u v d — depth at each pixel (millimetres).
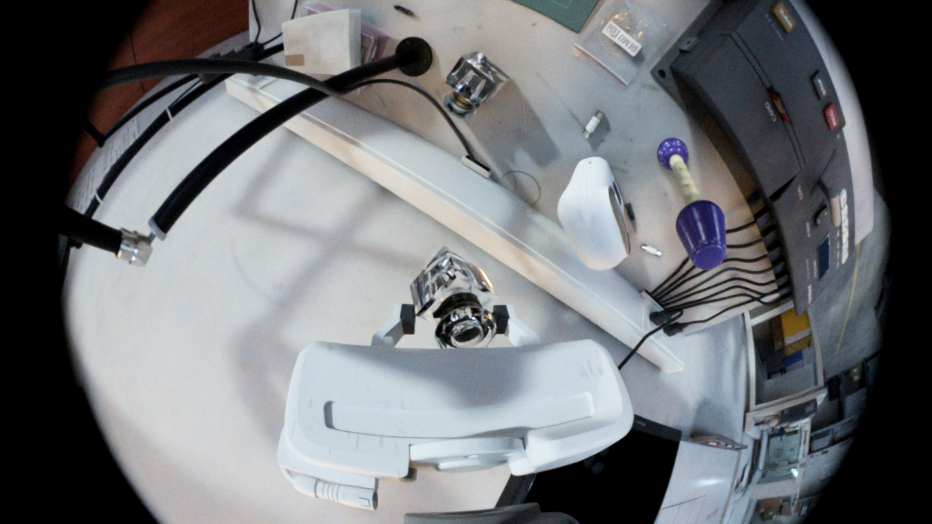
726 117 96
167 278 152
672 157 191
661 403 391
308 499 143
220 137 266
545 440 86
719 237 108
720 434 447
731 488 351
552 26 164
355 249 306
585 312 366
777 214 107
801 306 121
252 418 161
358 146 298
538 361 131
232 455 121
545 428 97
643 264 347
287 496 132
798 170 64
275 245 260
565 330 376
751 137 89
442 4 175
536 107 248
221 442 121
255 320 213
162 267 150
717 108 97
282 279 249
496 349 138
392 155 309
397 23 206
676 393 423
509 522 53
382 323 281
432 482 212
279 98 278
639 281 378
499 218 328
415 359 125
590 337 390
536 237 340
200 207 215
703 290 306
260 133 119
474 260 369
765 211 133
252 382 181
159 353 109
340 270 287
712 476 329
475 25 190
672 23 99
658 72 146
